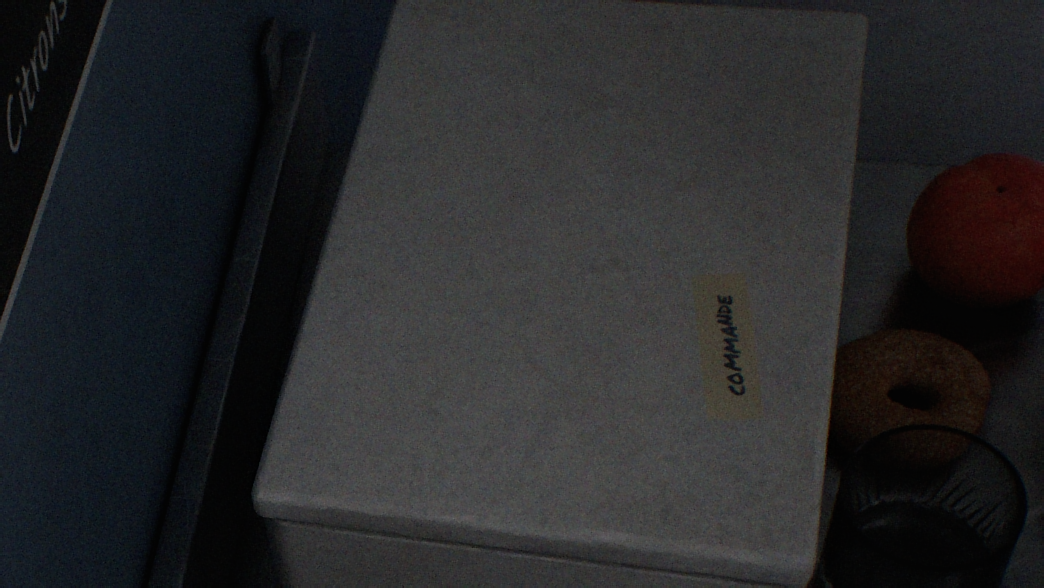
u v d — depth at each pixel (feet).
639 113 3.166
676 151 3.106
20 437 2.339
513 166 3.141
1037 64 4.921
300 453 2.875
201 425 3.109
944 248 3.231
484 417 2.862
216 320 3.232
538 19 3.328
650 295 2.945
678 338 2.891
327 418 2.905
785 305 2.896
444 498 2.790
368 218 3.124
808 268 2.929
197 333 3.186
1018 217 3.173
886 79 5.062
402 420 2.881
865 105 5.152
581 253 3.014
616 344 2.902
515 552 2.804
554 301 2.967
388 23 3.385
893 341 3.248
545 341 2.926
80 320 2.538
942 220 3.228
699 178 3.065
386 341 2.972
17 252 2.187
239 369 3.207
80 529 2.624
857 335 3.377
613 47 3.262
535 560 2.801
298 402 2.931
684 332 2.895
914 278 3.430
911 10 4.855
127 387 2.793
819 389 2.799
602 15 3.310
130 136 2.692
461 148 3.181
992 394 3.265
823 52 3.181
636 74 3.217
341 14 4.240
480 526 2.765
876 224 3.513
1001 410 3.244
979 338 3.335
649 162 3.101
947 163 5.271
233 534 3.278
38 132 2.221
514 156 3.153
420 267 3.048
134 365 2.820
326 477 2.843
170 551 2.978
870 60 5.018
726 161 3.077
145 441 2.920
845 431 3.196
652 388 2.845
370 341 2.977
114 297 2.685
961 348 3.238
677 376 2.851
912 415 3.159
